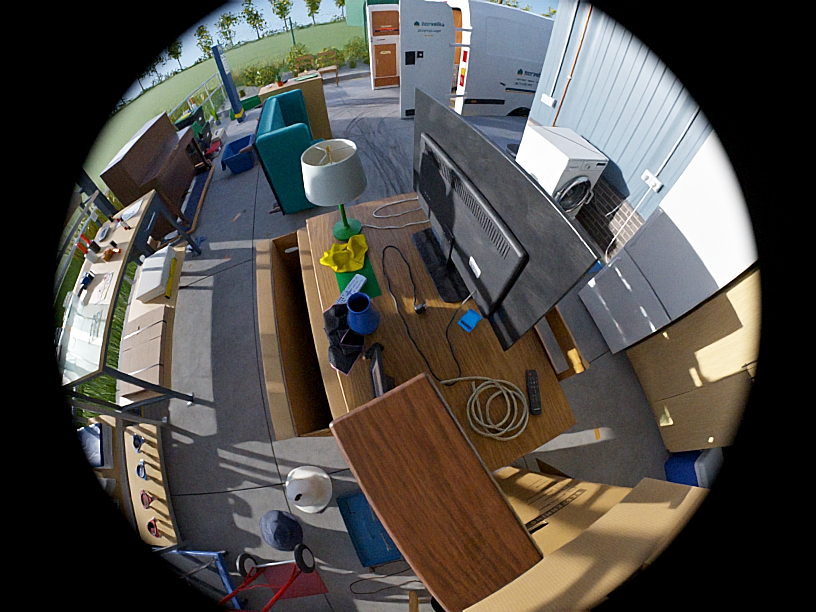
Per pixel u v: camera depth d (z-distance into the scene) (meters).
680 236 0.905
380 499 0.238
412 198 1.359
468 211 0.780
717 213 0.639
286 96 2.154
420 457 0.261
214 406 1.499
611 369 1.642
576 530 0.444
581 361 0.833
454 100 3.961
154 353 1.375
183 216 2.124
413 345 0.971
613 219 1.947
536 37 2.444
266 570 0.977
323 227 1.256
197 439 1.370
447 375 0.918
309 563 0.976
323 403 1.405
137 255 1.255
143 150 1.546
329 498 1.274
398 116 3.484
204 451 1.336
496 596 0.301
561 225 0.463
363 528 1.114
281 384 0.958
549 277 0.553
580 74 1.494
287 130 1.585
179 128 2.603
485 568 0.194
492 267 0.754
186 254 2.172
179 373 1.590
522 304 0.699
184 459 1.283
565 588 0.246
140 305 1.623
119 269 1.013
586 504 0.540
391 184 2.567
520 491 0.913
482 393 0.885
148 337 1.430
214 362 1.654
